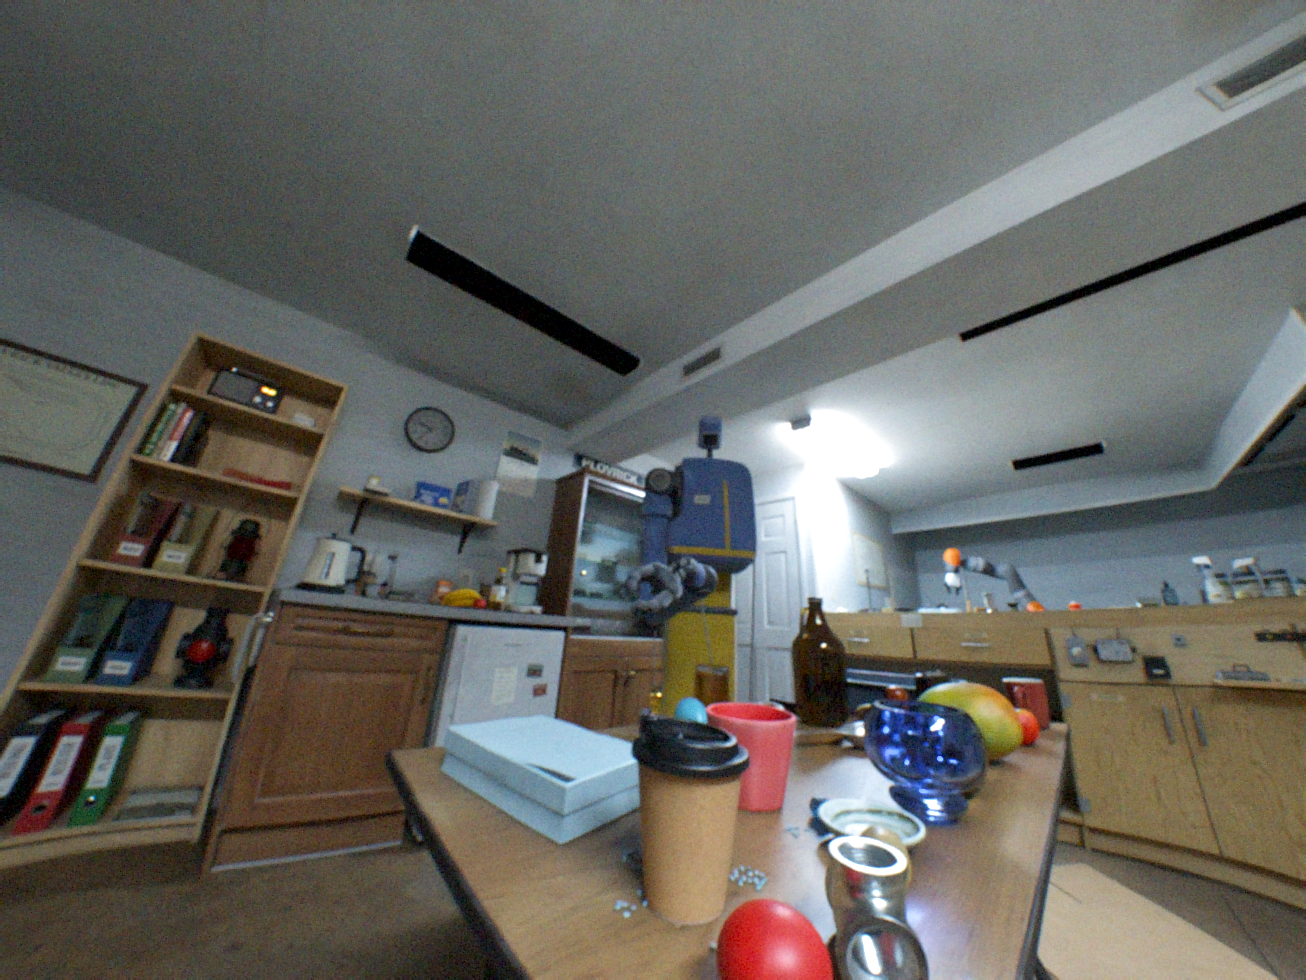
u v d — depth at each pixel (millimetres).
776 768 412
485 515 2184
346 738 1289
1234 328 1537
